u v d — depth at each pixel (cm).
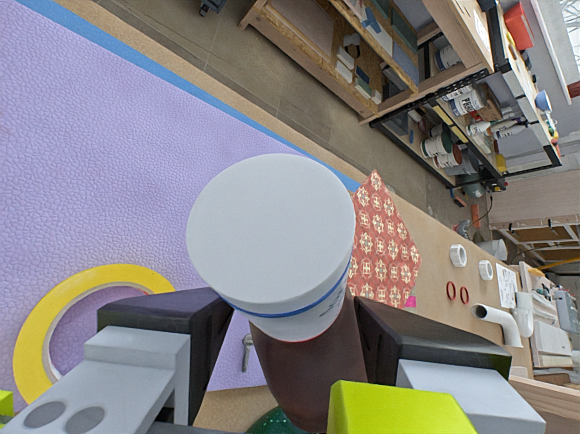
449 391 5.8
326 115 191.7
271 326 7.5
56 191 22.8
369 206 51.6
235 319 30.6
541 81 226.7
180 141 30.4
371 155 219.3
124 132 26.9
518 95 176.0
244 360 29.9
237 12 156.8
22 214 21.2
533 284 145.0
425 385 5.9
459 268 73.1
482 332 75.0
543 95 190.5
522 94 174.8
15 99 22.2
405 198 241.7
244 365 29.7
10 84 22.2
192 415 7.7
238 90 146.9
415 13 191.6
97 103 25.9
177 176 29.4
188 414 7.5
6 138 21.5
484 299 80.4
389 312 9.7
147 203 27.1
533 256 487.4
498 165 262.1
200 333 7.8
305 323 7.5
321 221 6.1
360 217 48.9
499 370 6.6
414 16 193.6
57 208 22.6
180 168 29.8
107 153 25.7
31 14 24.0
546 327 137.7
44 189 22.3
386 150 236.1
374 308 10.1
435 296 61.8
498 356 6.5
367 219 50.2
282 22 153.7
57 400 5.4
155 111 29.2
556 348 142.9
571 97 234.6
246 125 36.5
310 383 11.8
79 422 5.0
